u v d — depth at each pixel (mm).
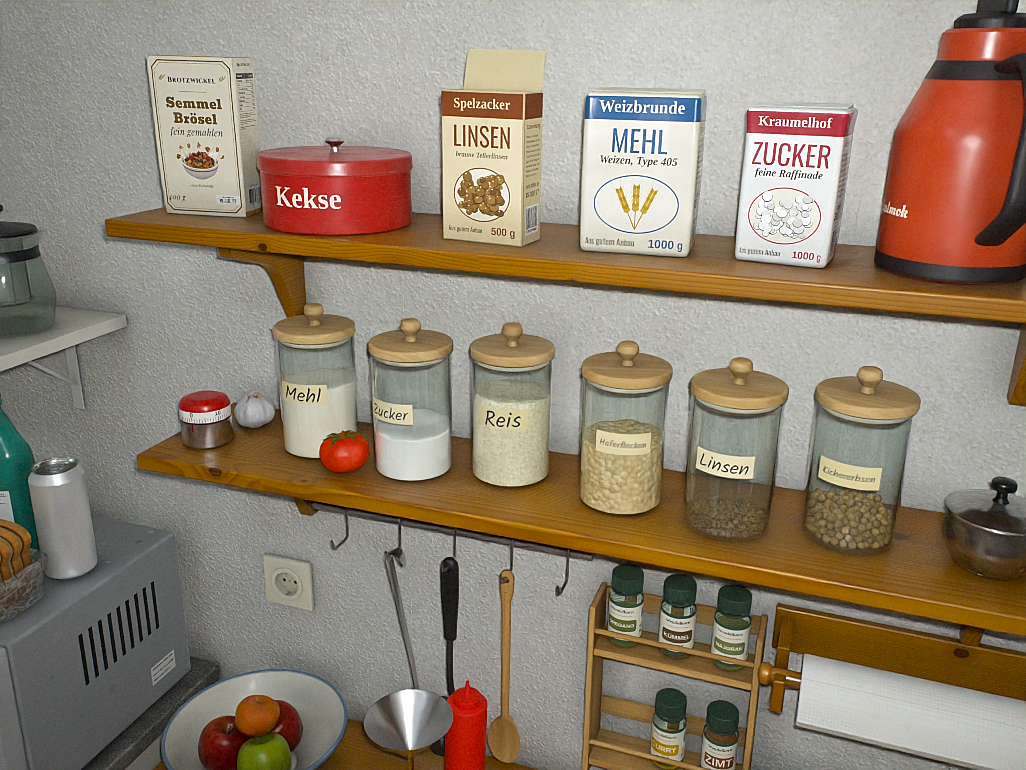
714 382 957
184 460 1143
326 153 1018
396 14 1081
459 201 966
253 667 1494
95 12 1214
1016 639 1068
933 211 809
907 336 1004
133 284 1333
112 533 1382
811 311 1029
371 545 1338
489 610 1304
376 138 1138
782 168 860
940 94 799
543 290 1127
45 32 1249
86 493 1251
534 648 1298
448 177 963
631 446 990
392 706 1253
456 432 1231
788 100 970
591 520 1012
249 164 1083
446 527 1232
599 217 921
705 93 995
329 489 1075
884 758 1171
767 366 1064
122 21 1205
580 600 1248
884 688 1022
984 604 872
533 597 1272
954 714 994
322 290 1231
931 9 904
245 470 1119
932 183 804
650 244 915
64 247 1353
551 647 1288
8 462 1232
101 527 1399
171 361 1354
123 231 1056
